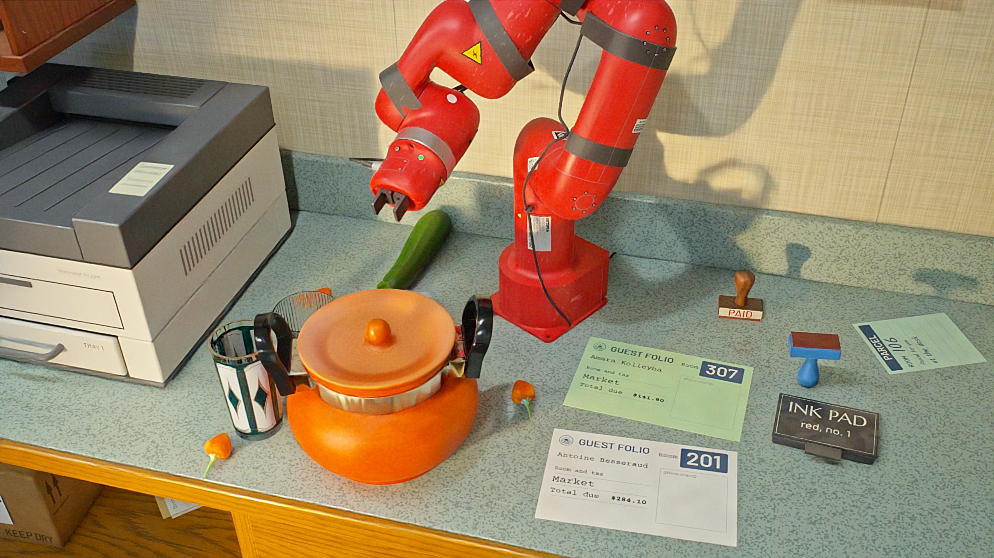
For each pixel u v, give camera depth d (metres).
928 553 1.035
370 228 1.563
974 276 1.355
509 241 1.526
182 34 1.501
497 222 1.517
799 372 1.239
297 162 1.554
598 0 1.102
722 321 1.357
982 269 1.346
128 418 1.220
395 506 1.098
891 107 1.275
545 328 1.340
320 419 1.068
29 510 1.520
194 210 1.264
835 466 1.136
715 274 1.446
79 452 1.174
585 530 1.067
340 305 1.143
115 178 1.266
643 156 1.411
